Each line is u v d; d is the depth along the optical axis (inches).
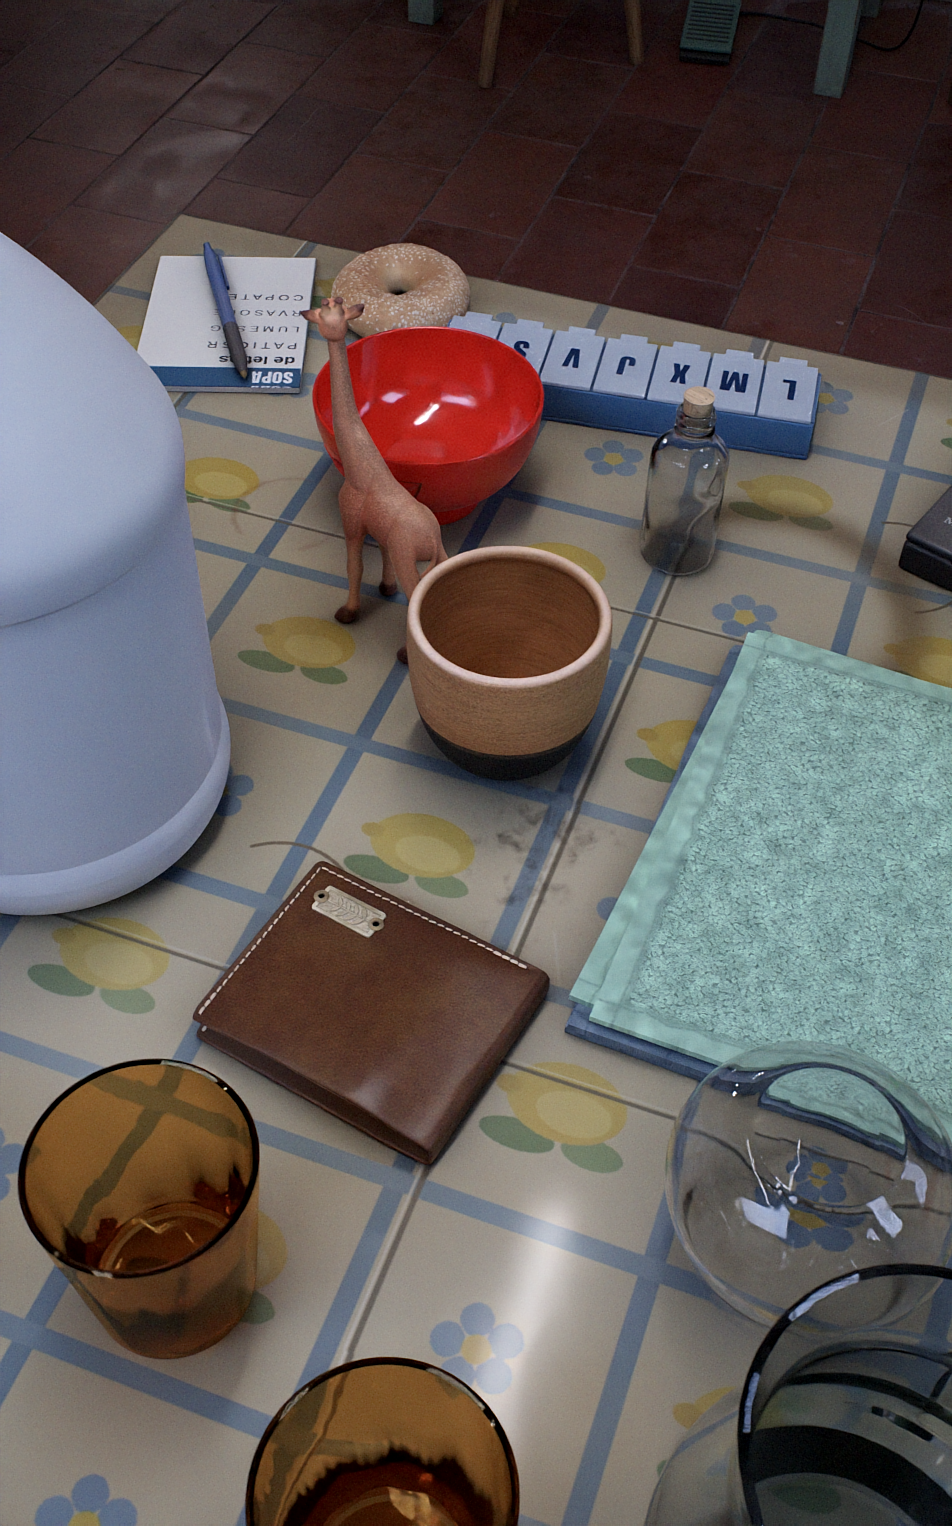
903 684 29.66
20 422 20.30
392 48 113.20
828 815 27.51
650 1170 23.65
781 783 27.98
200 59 111.59
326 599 31.81
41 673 22.20
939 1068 24.20
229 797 28.33
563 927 26.57
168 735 24.87
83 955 26.04
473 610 28.69
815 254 95.86
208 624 31.28
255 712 29.72
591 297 92.38
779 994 25.05
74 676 22.54
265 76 110.06
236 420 35.67
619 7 118.28
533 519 33.56
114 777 24.39
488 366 33.75
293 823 27.96
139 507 21.70
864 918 26.06
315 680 30.30
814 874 26.65
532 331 36.33
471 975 25.08
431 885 27.11
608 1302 22.30
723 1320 22.16
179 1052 24.86
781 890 26.42
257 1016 24.43
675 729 29.61
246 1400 21.32
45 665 22.13
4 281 20.25
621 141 104.73
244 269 39.44
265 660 30.64
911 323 91.10
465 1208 23.20
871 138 105.55
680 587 32.22
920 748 28.59
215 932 26.39
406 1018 24.47
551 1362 21.73
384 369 33.93
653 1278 22.54
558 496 34.08
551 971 25.98
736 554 32.92
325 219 97.64
